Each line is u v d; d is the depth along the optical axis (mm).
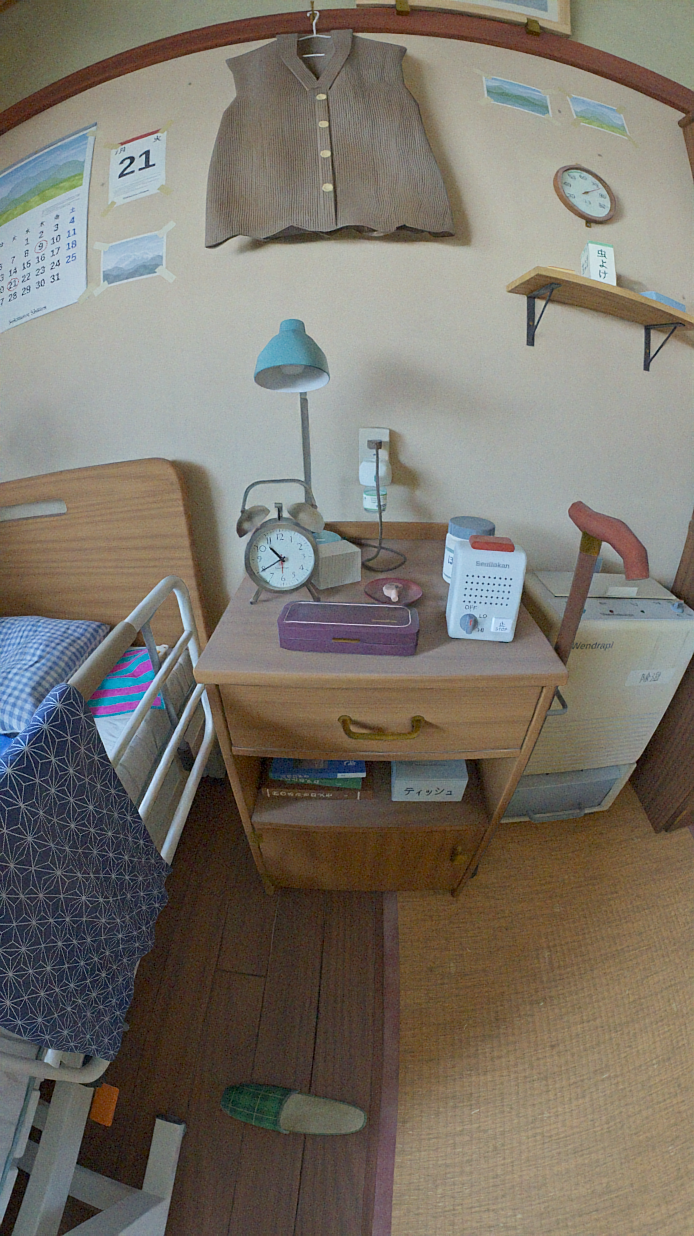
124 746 445
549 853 766
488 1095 324
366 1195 168
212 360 674
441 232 492
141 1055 404
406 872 648
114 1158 182
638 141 285
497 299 577
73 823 322
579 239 480
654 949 484
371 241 547
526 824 845
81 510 765
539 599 625
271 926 677
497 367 641
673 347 548
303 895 739
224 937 651
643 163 319
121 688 750
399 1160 230
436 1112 313
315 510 508
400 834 580
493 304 583
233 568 886
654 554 780
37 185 434
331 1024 496
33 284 573
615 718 638
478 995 516
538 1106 273
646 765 830
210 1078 385
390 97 329
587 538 387
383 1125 302
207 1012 507
